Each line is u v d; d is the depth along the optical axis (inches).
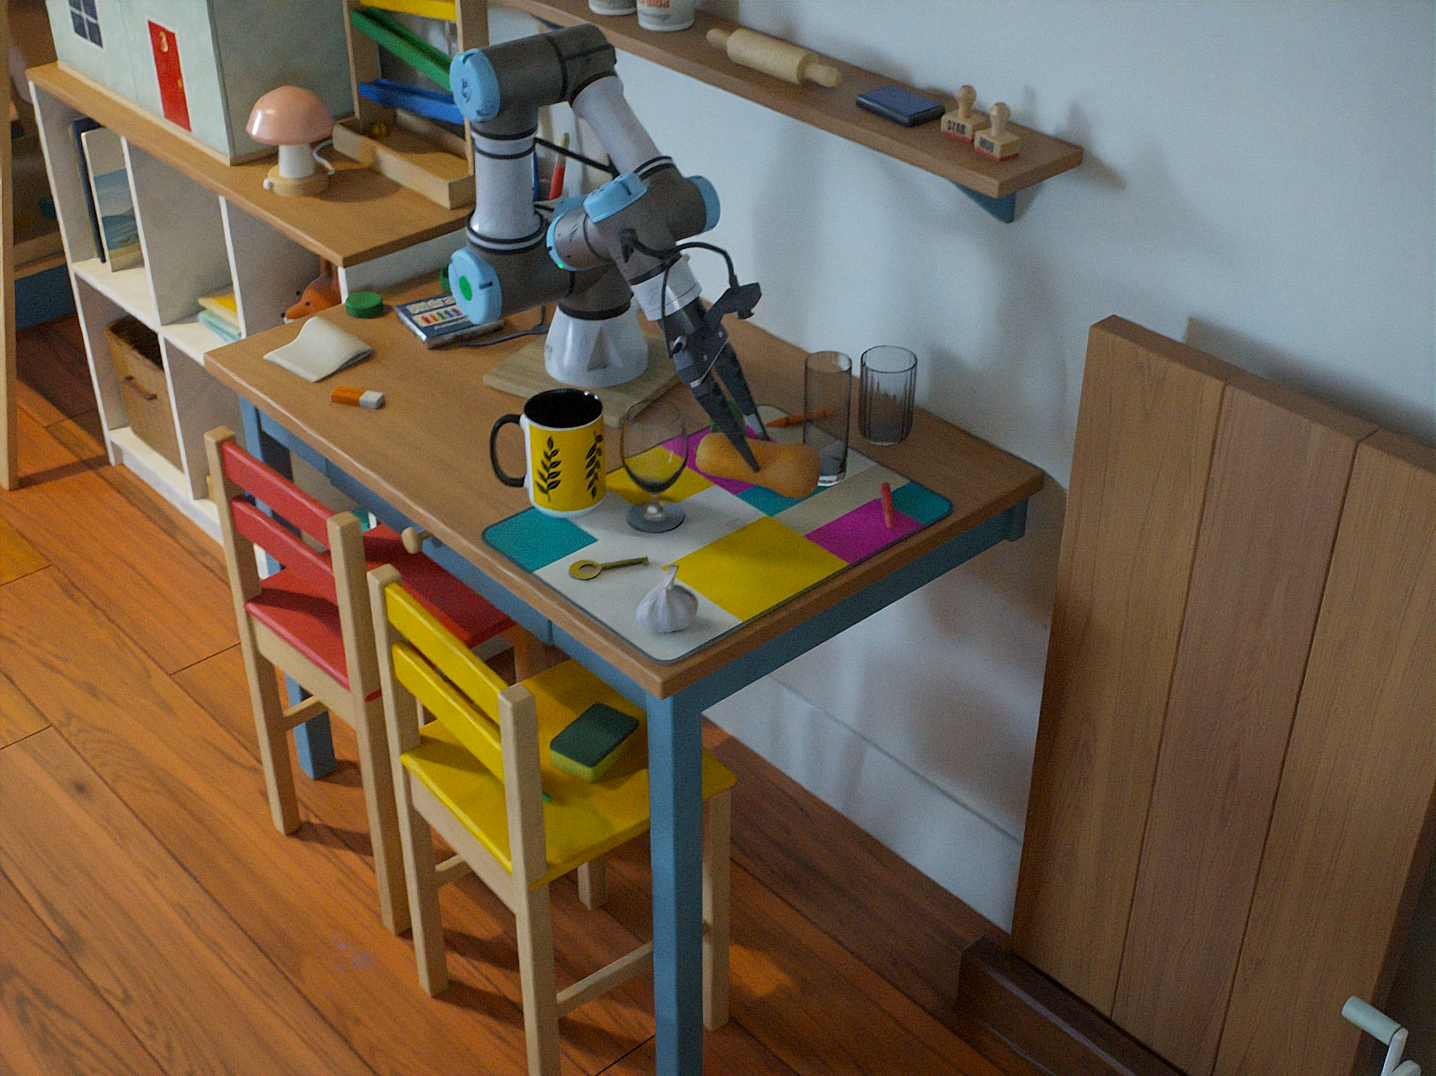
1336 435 64.56
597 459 78.18
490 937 96.53
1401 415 67.78
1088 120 73.51
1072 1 71.90
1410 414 67.47
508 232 81.12
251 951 95.74
